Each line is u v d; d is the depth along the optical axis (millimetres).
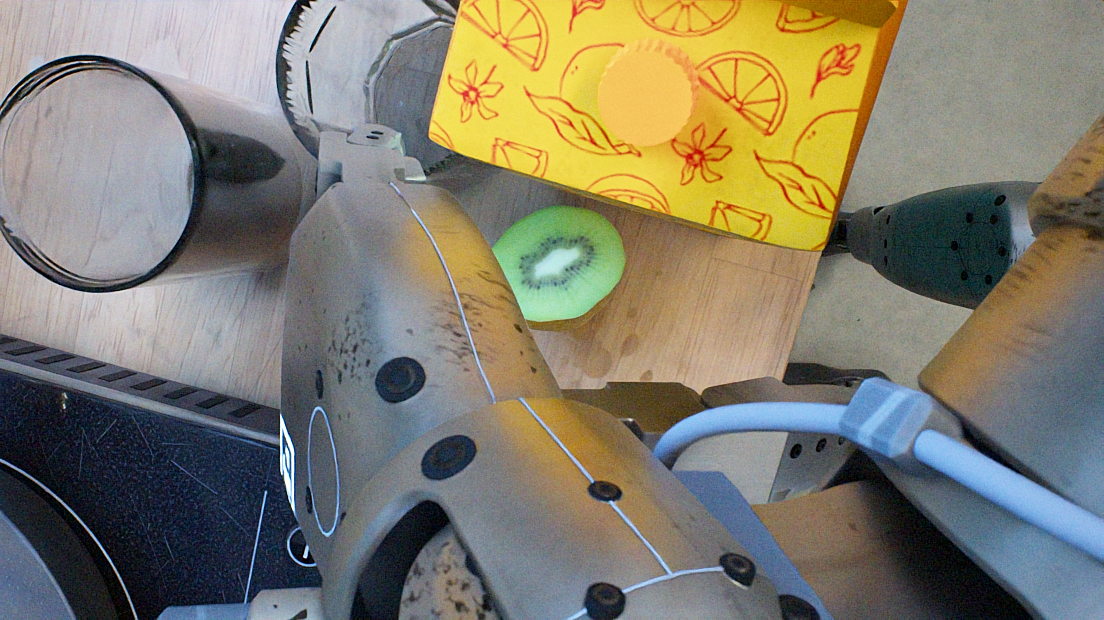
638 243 376
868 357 1254
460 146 181
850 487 124
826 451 193
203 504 354
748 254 370
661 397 176
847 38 154
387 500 116
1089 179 99
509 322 151
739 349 376
